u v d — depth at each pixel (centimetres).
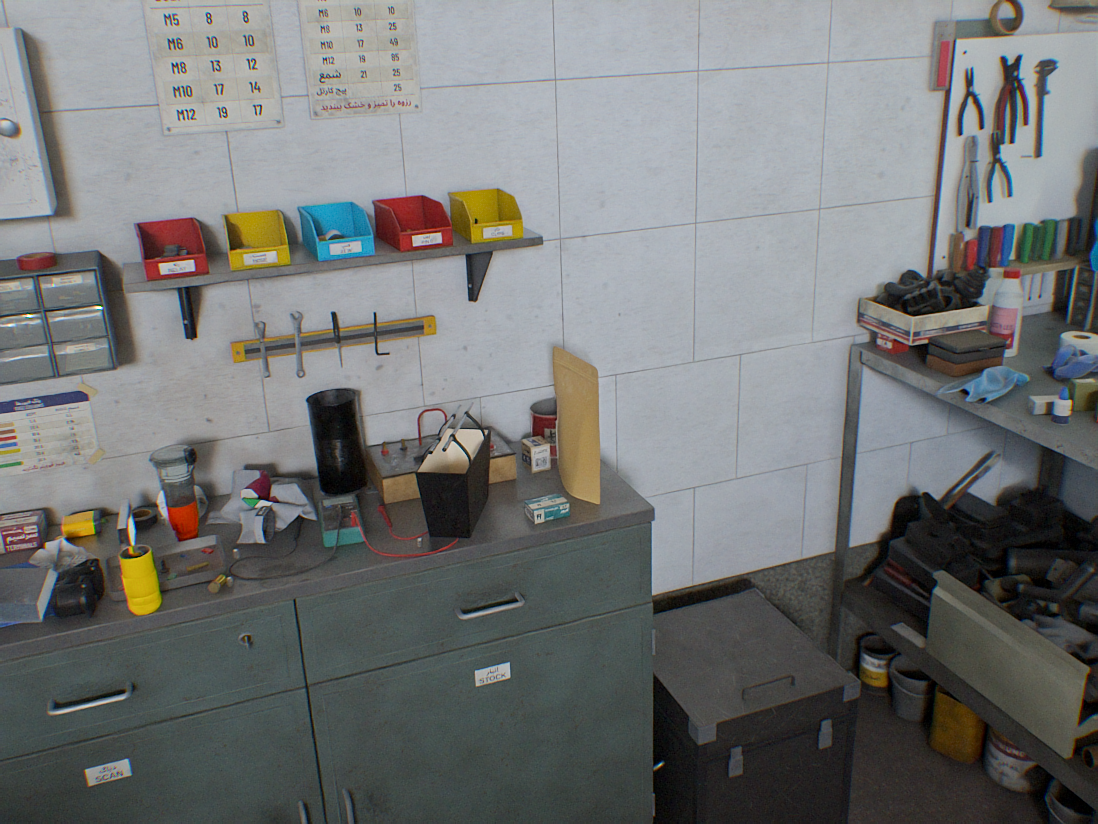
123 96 186.7
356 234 206.3
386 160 207.2
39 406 198.7
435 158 210.5
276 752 189.7
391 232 199.5
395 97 203.4
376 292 215.3
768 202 241.8
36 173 174.1
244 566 187.7
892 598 273.6
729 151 233.8
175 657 176.6
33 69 180.3
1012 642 228.5
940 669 250.4
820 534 281.7
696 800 217.4
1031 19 251.4
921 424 281.7
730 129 232.1
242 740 186.3
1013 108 253.1
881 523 288.5
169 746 181.5
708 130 230.3
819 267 252.9
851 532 285.6
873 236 255.7
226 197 198.6
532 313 229.5
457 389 229.1
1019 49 250.6
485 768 208.3
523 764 211.5
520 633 201.6
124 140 189.1
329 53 196.4
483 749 206.5
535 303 229.0
